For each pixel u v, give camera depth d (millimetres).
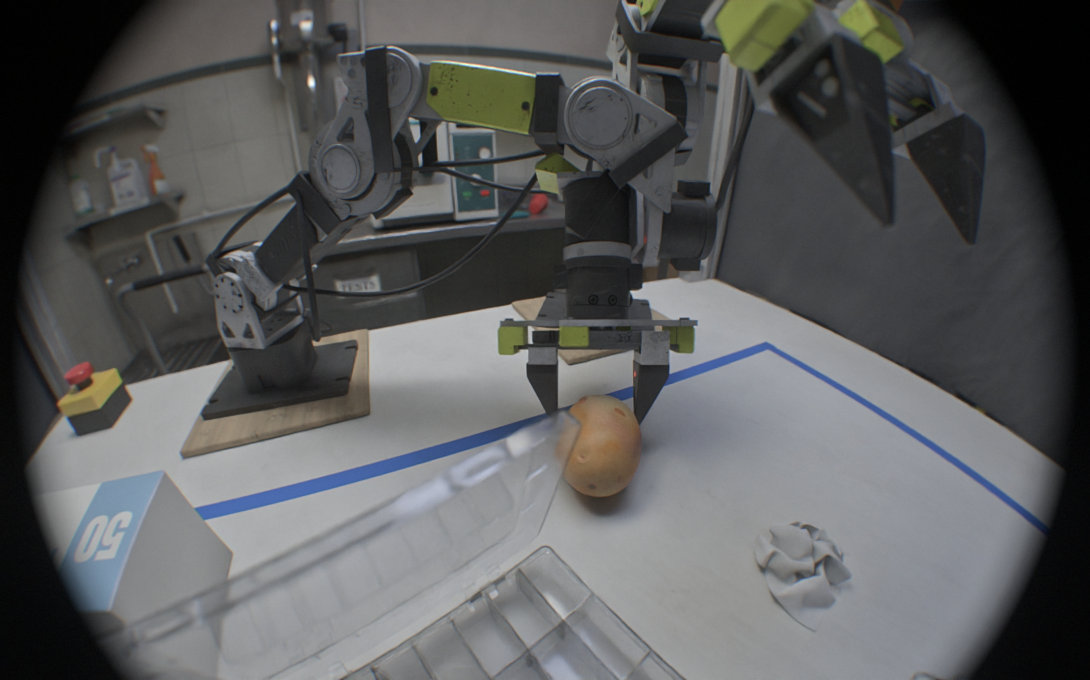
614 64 293
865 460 298
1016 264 282
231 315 319
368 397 381
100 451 280
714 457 315
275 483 280
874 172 89
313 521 251
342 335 509
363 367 431
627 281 276
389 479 293
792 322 578
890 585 190
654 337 274
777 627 183
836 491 270
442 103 220
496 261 2025
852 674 147
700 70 272
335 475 293
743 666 166
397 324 1361
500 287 2115
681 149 304
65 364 321
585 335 270
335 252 1113
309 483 283
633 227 277
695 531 250
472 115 223
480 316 588
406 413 371
